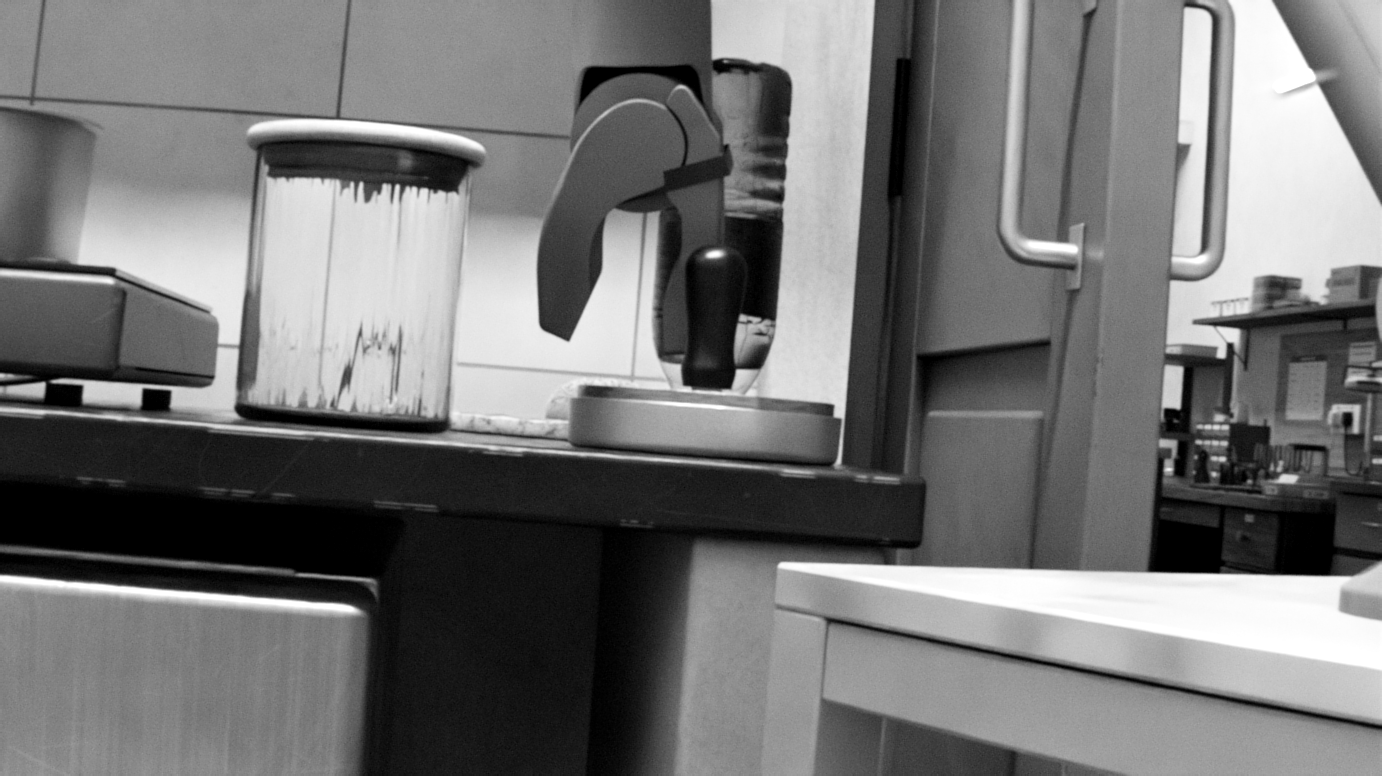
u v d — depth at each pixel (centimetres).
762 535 79.1
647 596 97.3
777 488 79.1
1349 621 61.4
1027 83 96.2
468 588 127.5
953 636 62.7
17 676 78.3
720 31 128.0
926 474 129.4
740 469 78.9
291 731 79.6
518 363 126.8
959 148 125.1
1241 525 538.2
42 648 78.5
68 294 83.1
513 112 126.6
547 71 126.8
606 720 115.1
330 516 121.5
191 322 105.5
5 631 78.3
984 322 115.4
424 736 127.3
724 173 90.0
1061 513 96.4
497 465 77.9
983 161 118.4
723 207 96.5
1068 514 95.1
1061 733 58.4
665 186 90.5
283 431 77.0
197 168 124.4
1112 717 56.6
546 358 126.9
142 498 123.2
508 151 126.6
